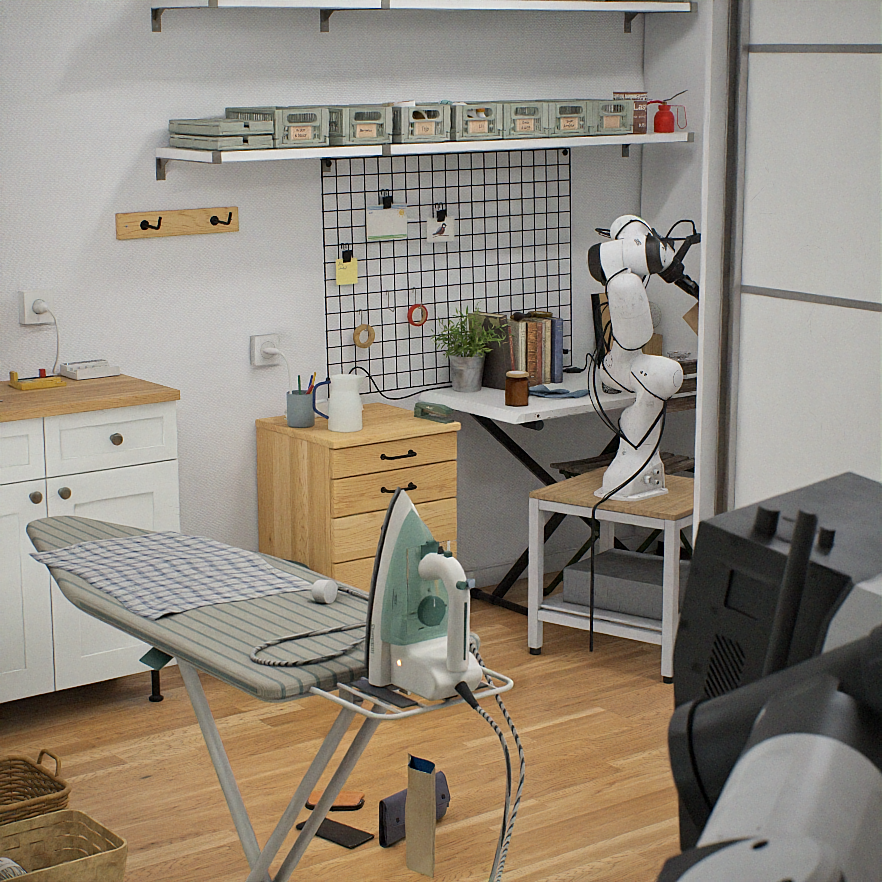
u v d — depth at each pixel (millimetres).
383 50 5682
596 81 6197
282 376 5652
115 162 5215
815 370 4140
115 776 4641
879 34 3891
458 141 5549
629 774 4649
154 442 4977
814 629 1229
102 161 5191
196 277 5424
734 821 926
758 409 4288
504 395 5873
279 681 2630
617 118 5891
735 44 4203
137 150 5249
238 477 5617
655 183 6317
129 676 5370
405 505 2613
